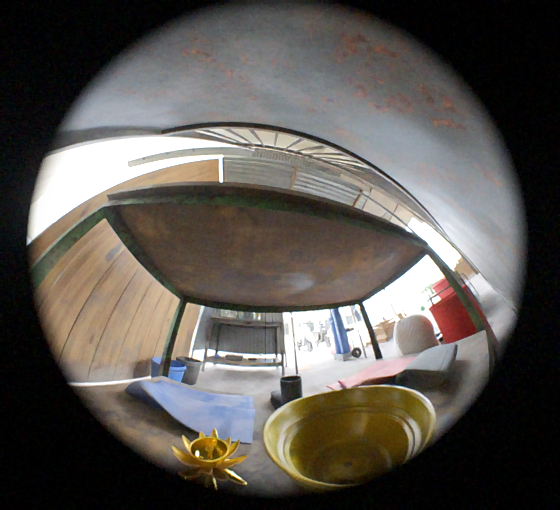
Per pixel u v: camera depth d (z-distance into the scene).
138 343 0.321
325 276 0.482
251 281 0.479
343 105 0.085
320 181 1.664
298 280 0.489
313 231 0.300
